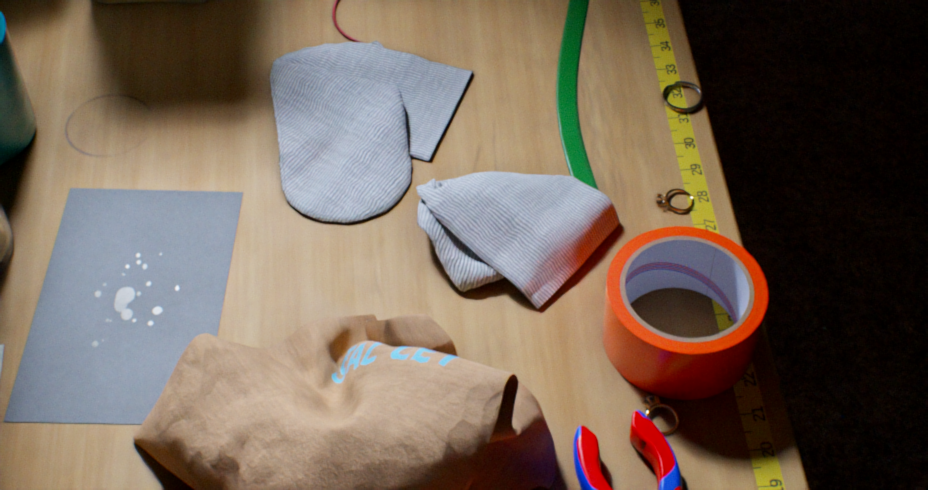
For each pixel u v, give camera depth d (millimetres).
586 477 840
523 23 1113
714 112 2303
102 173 1015
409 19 1116
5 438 879
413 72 1072
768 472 861
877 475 1885
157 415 851
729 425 883
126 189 1005
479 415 763
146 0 1123
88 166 1019
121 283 953
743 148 2253
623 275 892
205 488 819
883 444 1915
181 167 1019
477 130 1041
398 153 1011
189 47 1096
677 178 1011
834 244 2130
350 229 982
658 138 1035
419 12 1121
